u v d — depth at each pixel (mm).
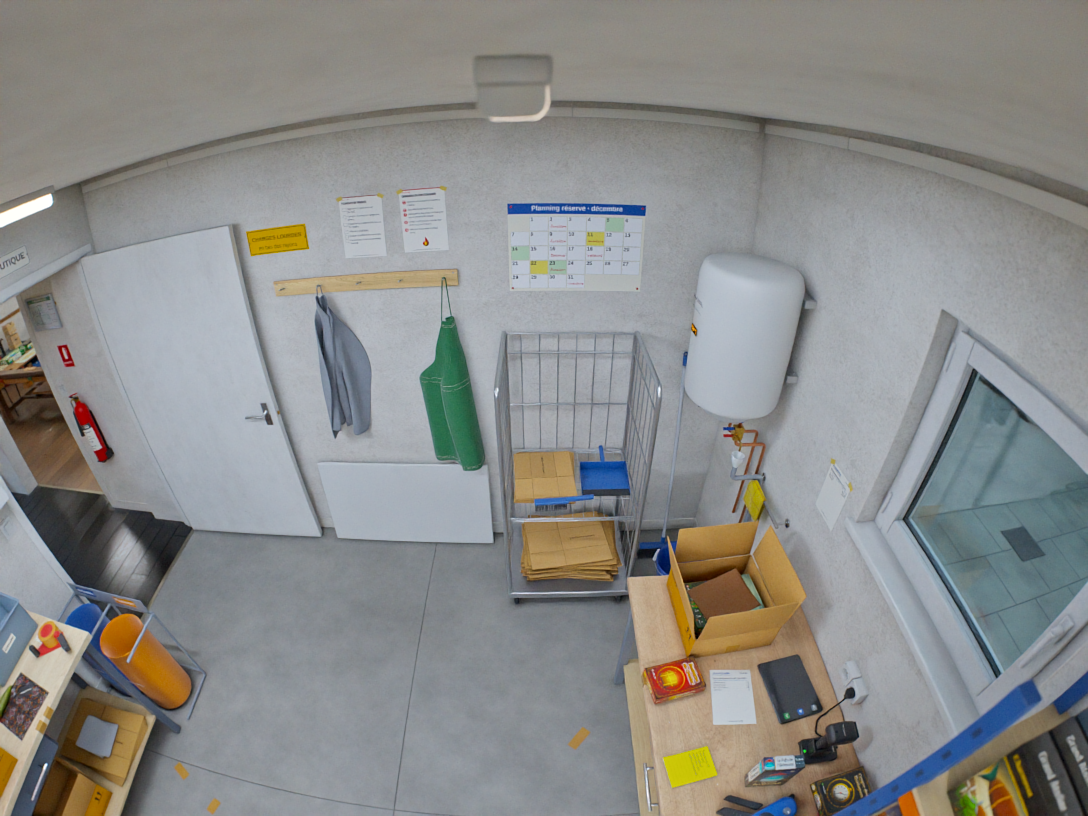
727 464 2642
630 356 2548
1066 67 92
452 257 2252
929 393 1150
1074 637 580
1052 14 62
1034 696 347
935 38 134
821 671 1473
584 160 2014
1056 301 641
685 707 1422
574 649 2503
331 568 2922
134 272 2052
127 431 2694
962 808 422
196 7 117
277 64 289
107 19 93
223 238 2027
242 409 2558
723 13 189
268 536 3112
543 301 2381
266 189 2016
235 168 1942
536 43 332
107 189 1898
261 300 2326
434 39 290
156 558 2830
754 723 1344
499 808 1772
